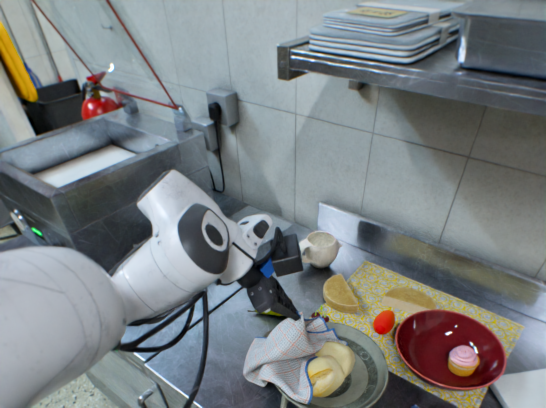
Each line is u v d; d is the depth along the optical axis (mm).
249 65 1082
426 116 877
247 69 1094
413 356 872
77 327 271
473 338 876
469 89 550
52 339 252
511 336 926
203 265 476
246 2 978
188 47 1176
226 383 854
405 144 944
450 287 1056
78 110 2557
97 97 1446
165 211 489
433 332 908
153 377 906
